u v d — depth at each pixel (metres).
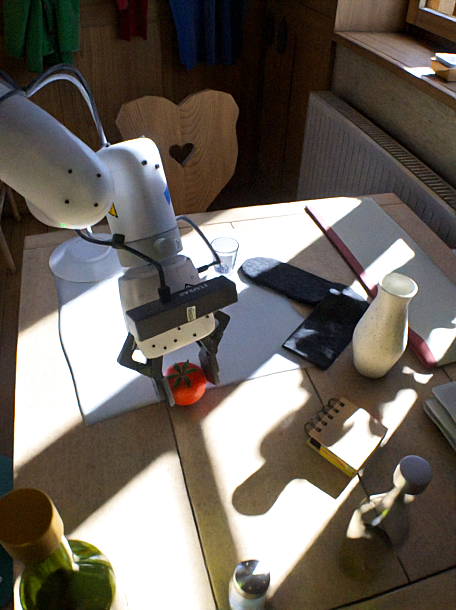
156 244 0.528
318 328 0.746
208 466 0.581
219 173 1.366
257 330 0.753
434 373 0.693
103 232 0.944
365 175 1.356
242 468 0.579
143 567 0.489
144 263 0.540
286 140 2.129
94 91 2.134
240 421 0.630
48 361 0.697
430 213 1.103
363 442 0.582
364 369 0.675
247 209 1.016
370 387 0.674
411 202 1.171
